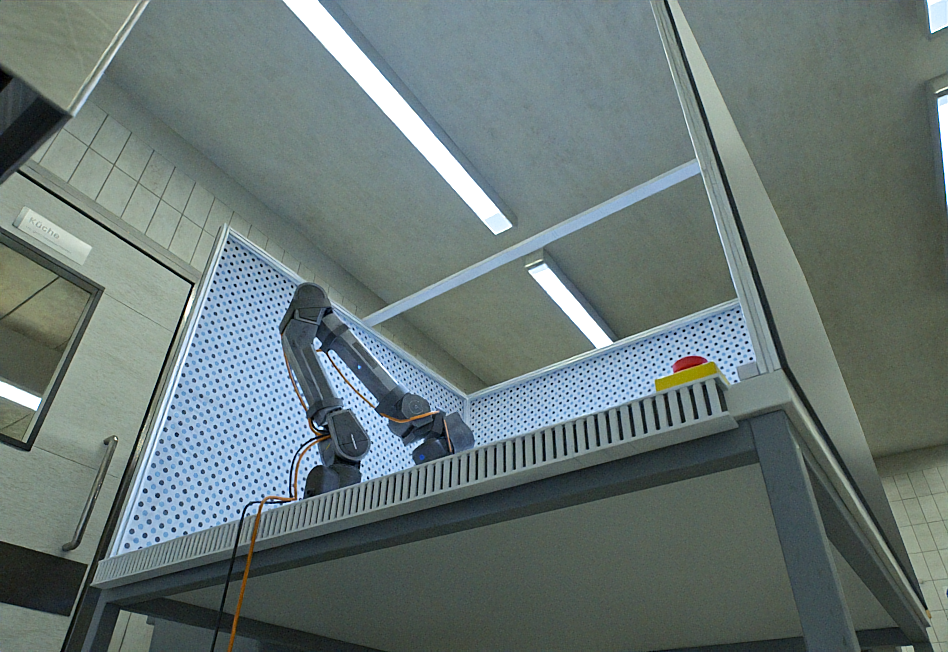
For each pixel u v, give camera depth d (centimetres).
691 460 60.2
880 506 108.7
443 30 234.9
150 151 259.4
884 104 254.4
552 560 96.4
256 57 245.2
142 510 129.9
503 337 393.3
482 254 333.3
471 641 151.1
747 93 252.4
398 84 247.9
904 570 108.7
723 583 105.1
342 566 102.0
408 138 264.3
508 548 92.1
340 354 116.0
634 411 62.0
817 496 65.6
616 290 354.1
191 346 152.9
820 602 48.2
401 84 250.1
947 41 232.2
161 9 230.3
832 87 249.0
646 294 356.2
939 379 419.8
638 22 230.3
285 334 110.2
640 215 307.9
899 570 103.2
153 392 228.3
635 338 209.0
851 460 86.0
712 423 57.3
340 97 259.0
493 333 390.2
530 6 226.7
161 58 246.2
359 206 307.8
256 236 296.0
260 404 164.2
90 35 31.6
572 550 92.2
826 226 310.1
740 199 78.2
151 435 135.0
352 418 104.6
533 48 239.8
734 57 240.2
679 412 59.2
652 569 99.2
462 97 257.8
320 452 107.1
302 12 222.3
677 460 61.1
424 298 197.3
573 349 402.0
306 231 322.5
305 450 99.6
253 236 294.3
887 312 363.4
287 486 162.4
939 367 408.2
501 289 356.0
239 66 248.5
